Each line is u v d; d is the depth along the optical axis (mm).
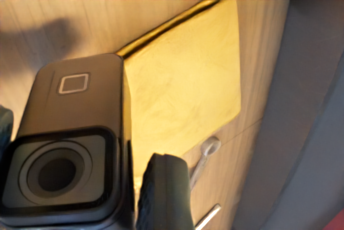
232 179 508
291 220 545
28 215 69
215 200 526
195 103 273
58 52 171
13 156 83
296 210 514
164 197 76
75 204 72
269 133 422
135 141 255
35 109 102
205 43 228
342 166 366
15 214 70
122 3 176
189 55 227
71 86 109
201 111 288
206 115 298
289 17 289
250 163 512
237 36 249
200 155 372
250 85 337
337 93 320
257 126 426
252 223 631
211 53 241
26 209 71
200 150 363
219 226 673
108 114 98
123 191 79
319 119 343
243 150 451
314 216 474
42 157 84
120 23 185
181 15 206
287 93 350
